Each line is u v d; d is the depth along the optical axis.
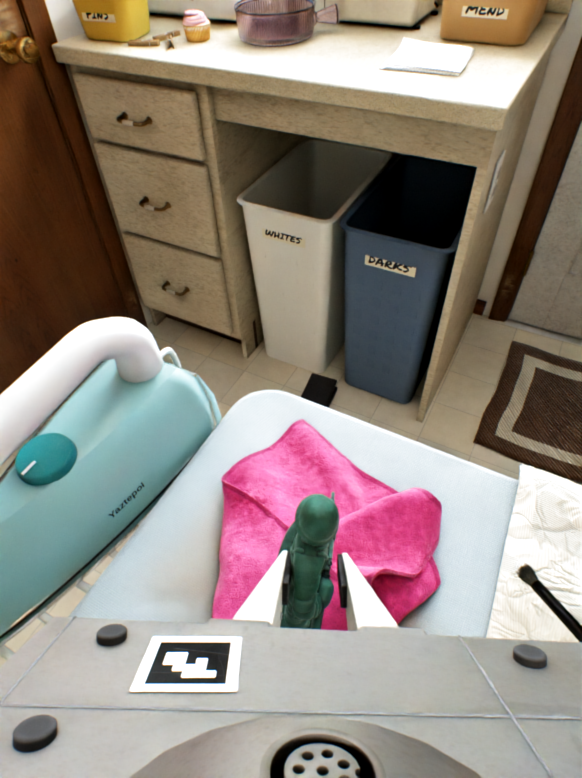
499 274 1.743
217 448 0.427
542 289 1.704
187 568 0.360
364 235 1.219
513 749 0.076
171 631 0.108
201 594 0.347
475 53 1.038
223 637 0.106
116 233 1.601
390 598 0.326
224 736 0.062
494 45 1.068
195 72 1.074
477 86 0.916
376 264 1.275
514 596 0.336
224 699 0.086
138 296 1.817
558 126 1.360
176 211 1.399
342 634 0.109
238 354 1.791
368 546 0.347
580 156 1.396
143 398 0.401
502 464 1.450
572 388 1.618
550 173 1.448
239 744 0.060
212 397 0.441
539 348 1.751
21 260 1.355
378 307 1.371
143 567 0.361
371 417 1.581
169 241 1.496
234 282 1.519
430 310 1.304
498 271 1.737
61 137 1.338
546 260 1.633
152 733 0.078
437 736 0.078
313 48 1.104
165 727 0.079
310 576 0.178
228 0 1.215
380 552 0.346
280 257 1.418
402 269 1.248
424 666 0.097
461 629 0.326
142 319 1.854
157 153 1.321
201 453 0.425
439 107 0.892
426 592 0.335
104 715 0.082
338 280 1.490
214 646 0.102
